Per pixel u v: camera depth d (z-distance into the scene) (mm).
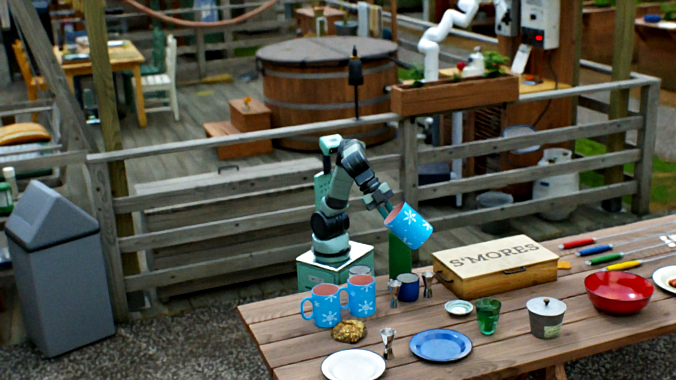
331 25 9883
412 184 4768
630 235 3320
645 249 3151
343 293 2937
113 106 4140
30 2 6338
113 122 4164
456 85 4627
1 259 4697
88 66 7990
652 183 6097
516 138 4972
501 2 5739
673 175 6249
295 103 7147
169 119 8736
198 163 7126
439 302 2838
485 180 4983
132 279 4347
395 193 4778
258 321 2767
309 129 4424
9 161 4974
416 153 4714
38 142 6065
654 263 3058
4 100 10091
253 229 4516
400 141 4712
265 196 4593
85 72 8081
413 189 4781
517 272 2833
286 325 2730
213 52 12750
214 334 4202
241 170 5002
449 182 4899
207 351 4041
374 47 7408
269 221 4537
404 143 4667
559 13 5520
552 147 5660
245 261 4558
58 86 4967
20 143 6007
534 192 5488
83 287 4045
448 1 13841
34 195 3978
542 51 5716
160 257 4466
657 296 2806
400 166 4735
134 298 4492
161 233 4328
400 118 4606
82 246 3990
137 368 3918
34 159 5024
